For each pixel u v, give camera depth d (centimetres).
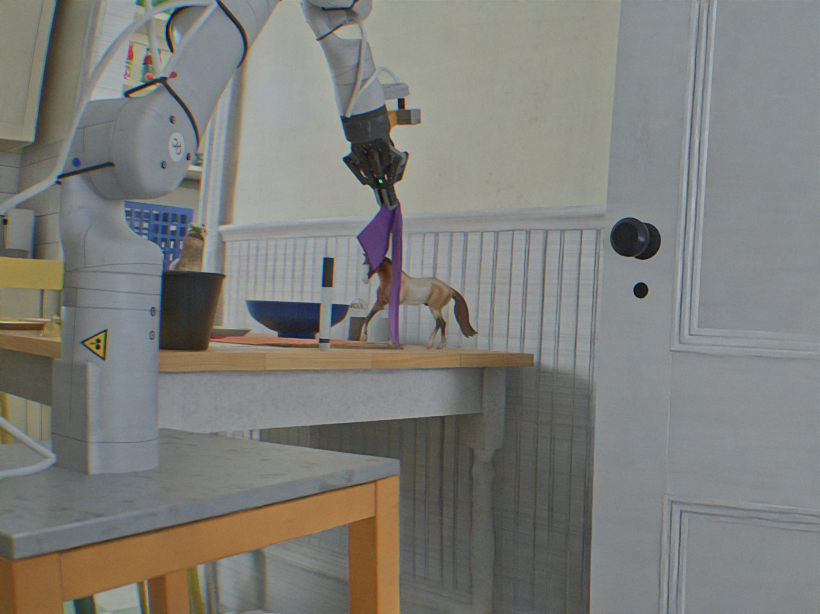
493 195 168.3
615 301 125.7
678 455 123.6
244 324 203.8
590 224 157.2
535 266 163.0
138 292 66.1
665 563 124.3
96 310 63.4
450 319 172.4
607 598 126.8
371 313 144.2
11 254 245.4
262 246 200.5
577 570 159.4
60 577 46.6
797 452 119.3
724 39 122.4
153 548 55.1
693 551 124.6
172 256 323.6
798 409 119.2
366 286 183.3
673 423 123.8
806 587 120.5
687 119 122.5
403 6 180.6
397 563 85.8
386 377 134.2
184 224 295.1
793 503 119.5
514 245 165.2
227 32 74.3
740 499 121.4
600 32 157.7
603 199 157.2
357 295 184.7
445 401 146.4
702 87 123.0
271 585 198.4
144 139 63.6
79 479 60.5
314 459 81.6
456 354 142.2
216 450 81.3
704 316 123.7
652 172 124.0
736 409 121.4
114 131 62.7
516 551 165.5
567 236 160.0
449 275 172.6
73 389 63.0
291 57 198.0
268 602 199.3
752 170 121.6
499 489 167.2
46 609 45.2
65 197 62.5
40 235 268.4
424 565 176.2
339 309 170.0
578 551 159.3
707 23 122.9
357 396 129.1
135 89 65.2
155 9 63.0
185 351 99.8
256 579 201.2
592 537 127.2
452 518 172.6
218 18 73.4
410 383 138.9
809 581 120.4
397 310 137.5
